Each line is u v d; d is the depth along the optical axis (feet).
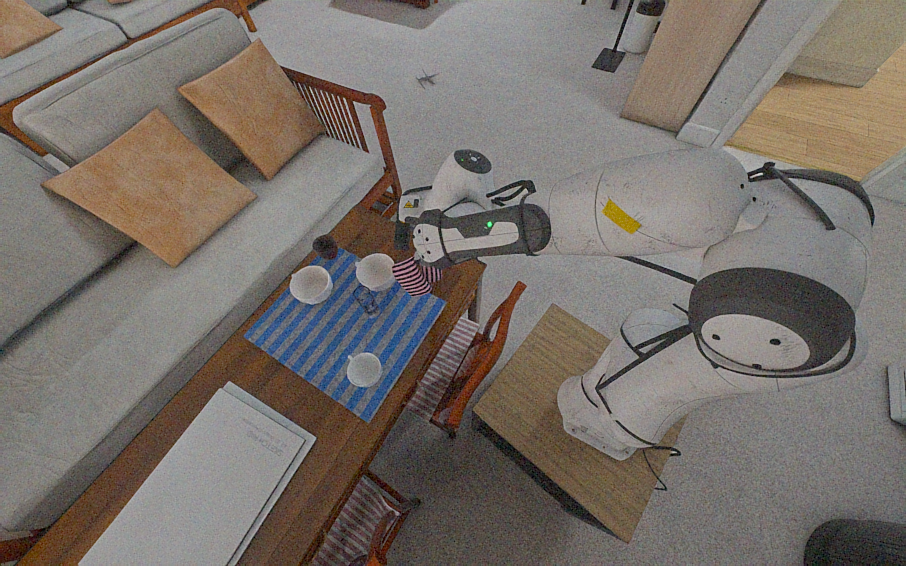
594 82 8.269
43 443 3.179
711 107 6.352
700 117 6.571
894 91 7.604
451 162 1.755
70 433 3.225
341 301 3.349
